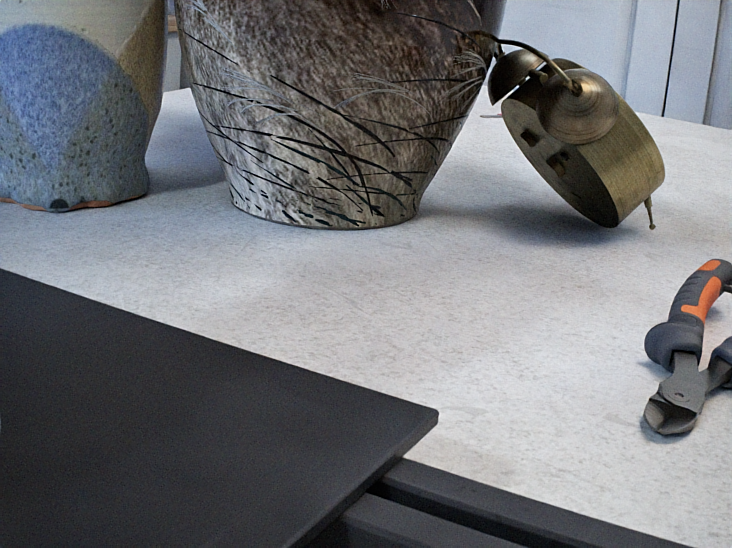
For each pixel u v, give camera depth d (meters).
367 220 0.639
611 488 0.356
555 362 0.463
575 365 0.462
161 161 0.777
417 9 0.553
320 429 0.288
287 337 0.465
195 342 0.339
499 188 0.782
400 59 0.564
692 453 0.385
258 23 0.554
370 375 0.433
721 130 1.191
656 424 0.395
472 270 0.582
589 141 0.612
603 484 0.358
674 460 0.379
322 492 0.255
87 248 0.562
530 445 0.383
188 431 0.279
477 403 0.415
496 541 0.250
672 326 0.459
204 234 0.605
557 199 0.765
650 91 1.371
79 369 0.310
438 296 0.536
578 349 0.481
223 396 0.302
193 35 0.593
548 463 0.371
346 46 0.553
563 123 0.606
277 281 0.537
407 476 0.278
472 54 0.598
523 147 0.720
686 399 0.409
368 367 0.441
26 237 0.571
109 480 0.249
